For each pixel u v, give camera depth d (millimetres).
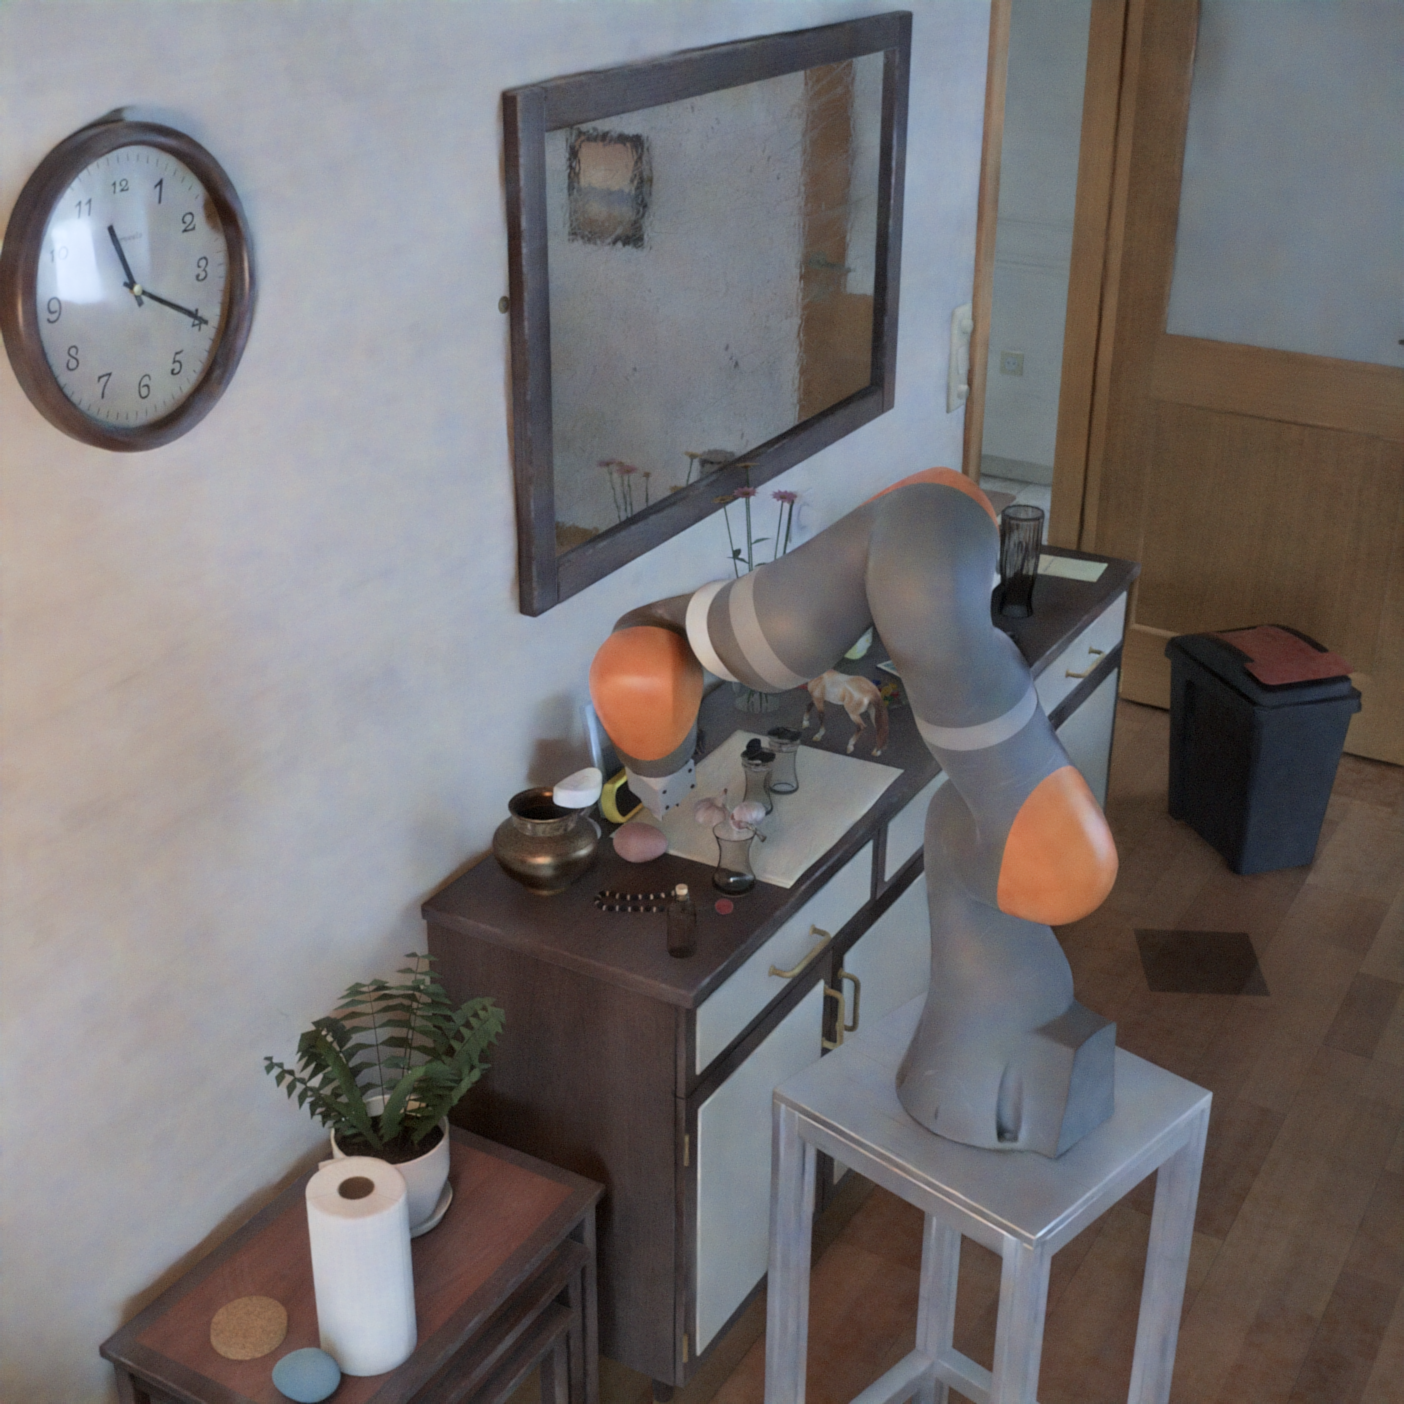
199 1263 2443
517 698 2899
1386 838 4625
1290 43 4499
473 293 2591
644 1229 2769
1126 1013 3963
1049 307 6752
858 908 3035
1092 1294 3220
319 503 2408
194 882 2357
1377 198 4515
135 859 2258
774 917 2724
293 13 2186
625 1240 2798
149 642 2202
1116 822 4697
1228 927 4263
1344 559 4850
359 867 2644
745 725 3276
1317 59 4479
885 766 3134
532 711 2944
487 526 2735
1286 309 4720
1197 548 5053
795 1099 2413
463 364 2605
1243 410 4848
